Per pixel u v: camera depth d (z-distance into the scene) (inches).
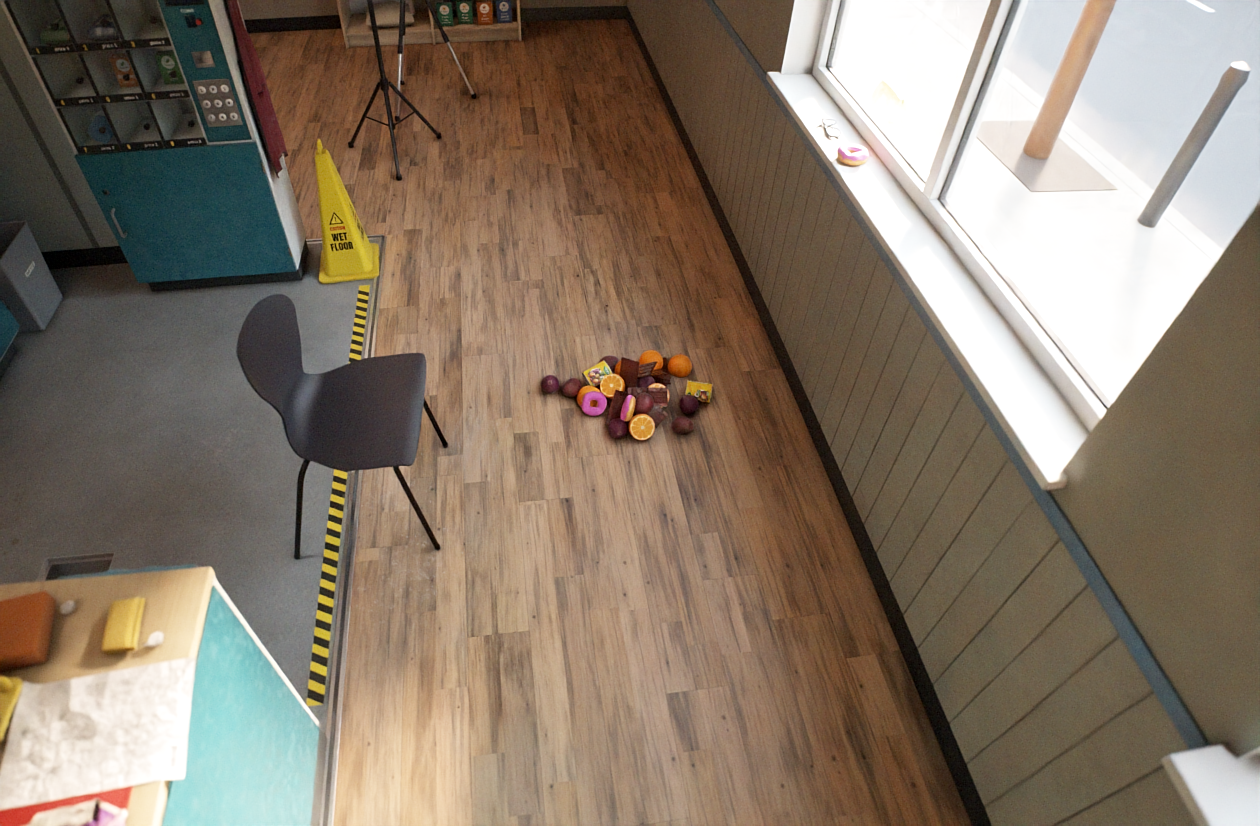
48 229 131.74
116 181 114.96
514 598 93.85
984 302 75.37
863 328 93.60
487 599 93.63
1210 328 45.54
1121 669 54.85
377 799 77.03
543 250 144.82
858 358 95.75
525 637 90.29
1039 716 64.84
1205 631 47.48
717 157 149.55
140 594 53.74
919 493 83.30
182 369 120.00
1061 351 67.43
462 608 92.66
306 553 97.27
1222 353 44.85
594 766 80.15
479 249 144.53
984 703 73.27
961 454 74.44
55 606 52.55
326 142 172.80
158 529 98.92
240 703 58.07
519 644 89.64
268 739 63.19
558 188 160.67
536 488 105.72
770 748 81.90
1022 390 66.67
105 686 48.85
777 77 111.90
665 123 183.22
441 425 113.28
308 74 199.08
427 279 137.68
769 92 117.70
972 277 78.27
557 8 227.72
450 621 91.41
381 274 138.25
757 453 111.25
